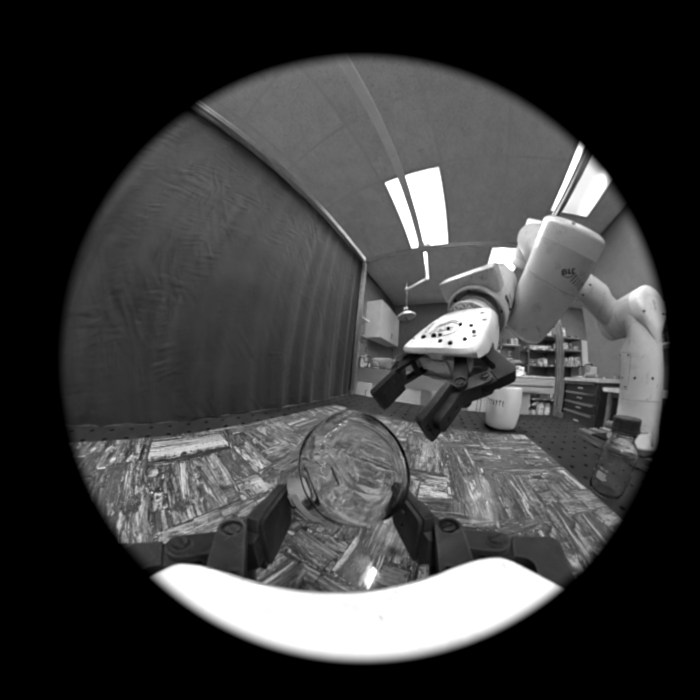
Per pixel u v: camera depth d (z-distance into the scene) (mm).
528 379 559
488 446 285
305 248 564
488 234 1150
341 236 760
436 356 145
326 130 363
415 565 61
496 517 92
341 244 799
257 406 446
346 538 97
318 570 55
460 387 95
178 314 211
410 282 2739
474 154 374
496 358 98
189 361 245
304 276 590
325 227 649
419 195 953
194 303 245
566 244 56
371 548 86
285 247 471
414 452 300
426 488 181
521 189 446
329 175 798
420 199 998
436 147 431
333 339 809
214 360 312
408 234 1540
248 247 346
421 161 591
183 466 108
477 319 127
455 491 163
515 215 734
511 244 511
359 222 1427
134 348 114
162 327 175
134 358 115
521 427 359
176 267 175
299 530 97
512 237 1019
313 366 683
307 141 435
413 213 561
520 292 158
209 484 108
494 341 116
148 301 133
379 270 2468
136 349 119
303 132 350
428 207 1074
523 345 2310
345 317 900
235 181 206
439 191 848
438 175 684
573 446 146
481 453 261
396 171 344
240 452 207
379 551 82
